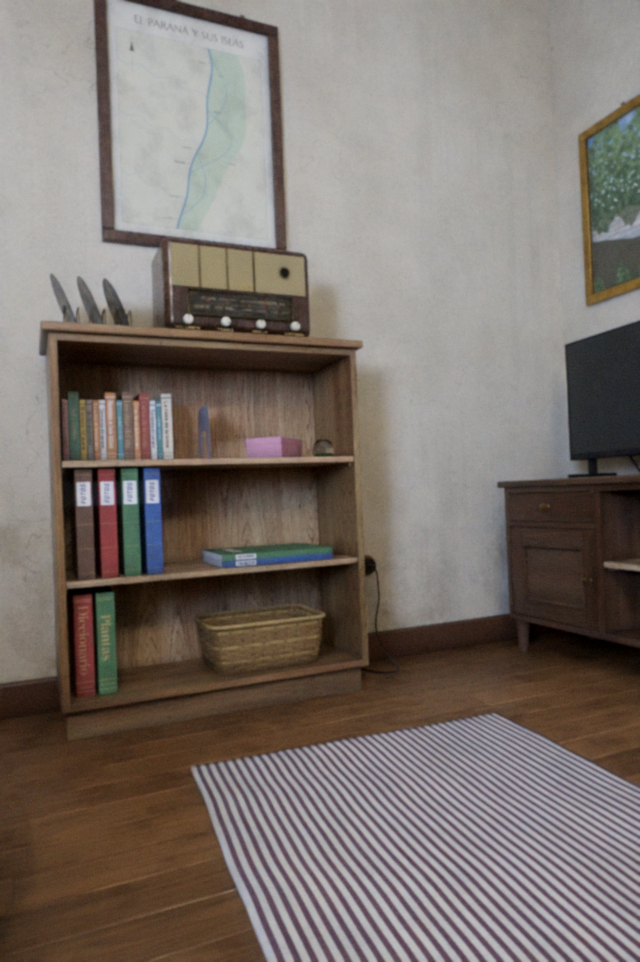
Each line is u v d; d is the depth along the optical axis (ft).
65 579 5.446
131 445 6.173
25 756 5.219
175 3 6.941
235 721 5.833
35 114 6.434
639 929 2.894
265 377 7.214
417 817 3.962
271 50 7.362
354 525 6.589
